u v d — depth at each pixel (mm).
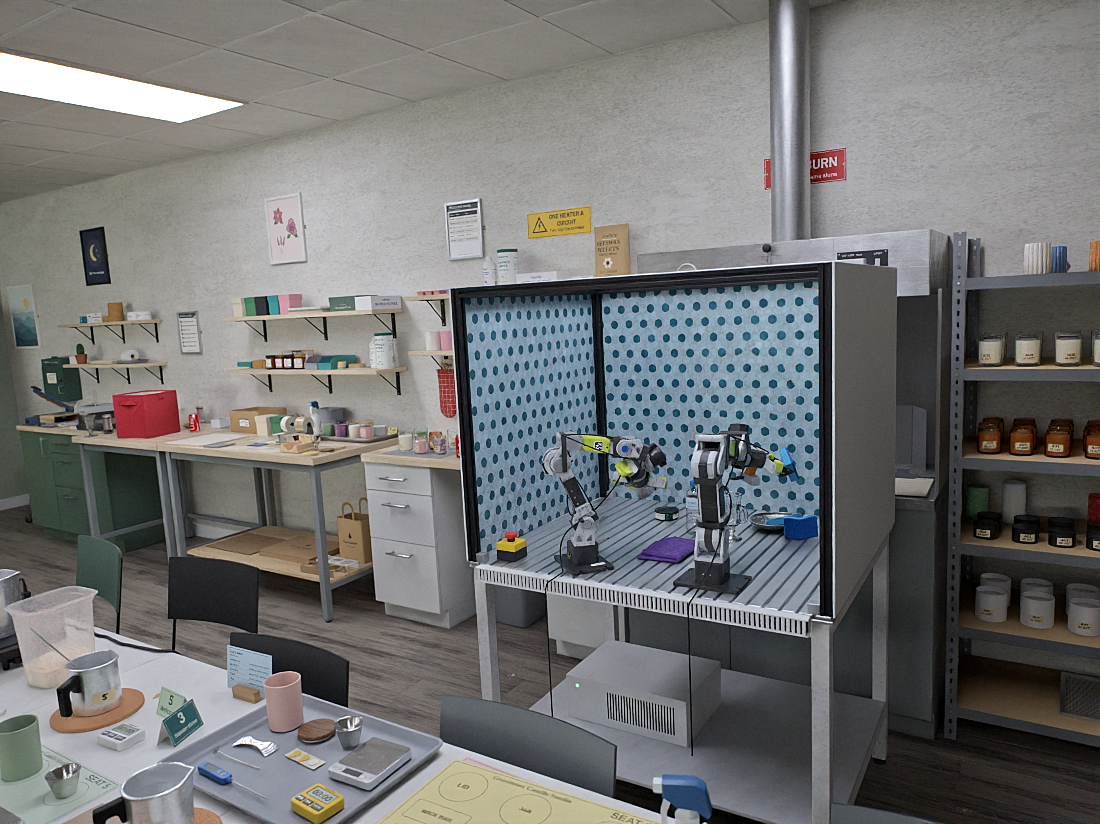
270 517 5460
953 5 2958
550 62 3781
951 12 2965
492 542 2558
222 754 1612
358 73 3800
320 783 1494
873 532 2290
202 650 3960
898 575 2775
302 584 4869
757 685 2835
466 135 4233
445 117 4291
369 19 3115
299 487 5387
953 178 3038
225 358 5625
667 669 2664
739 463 2308
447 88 4132
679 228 3662
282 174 5043
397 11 3047
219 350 5650
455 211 4330
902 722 2902
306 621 4270
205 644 4032
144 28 3079
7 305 7252
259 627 4220
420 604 4070
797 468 2775
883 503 2425
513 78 4013
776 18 3043
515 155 4085
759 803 2175
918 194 3110
